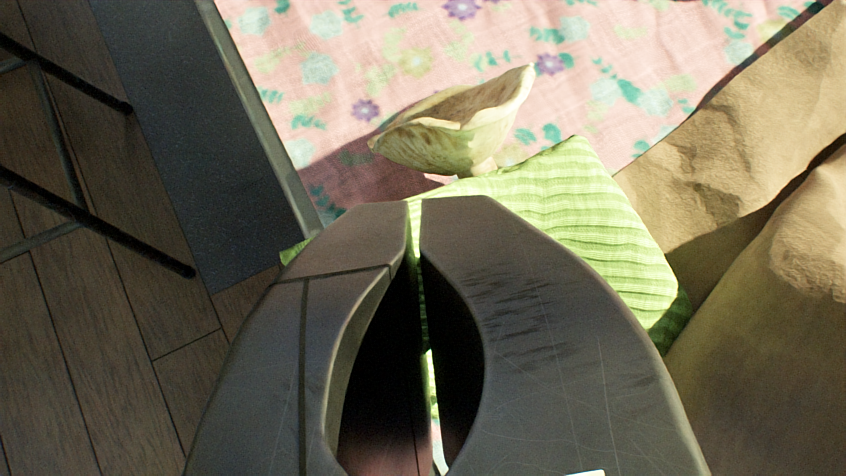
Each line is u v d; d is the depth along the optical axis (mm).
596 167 204
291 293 101
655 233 218
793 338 174
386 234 119
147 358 1097
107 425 1063
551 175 200
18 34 1298
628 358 82
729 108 229
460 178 210
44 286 1137
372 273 105
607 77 240
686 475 68
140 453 1050
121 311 1122
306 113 236
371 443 111
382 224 123
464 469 71
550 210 200
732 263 201
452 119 216
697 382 186
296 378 84
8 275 1144
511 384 80
